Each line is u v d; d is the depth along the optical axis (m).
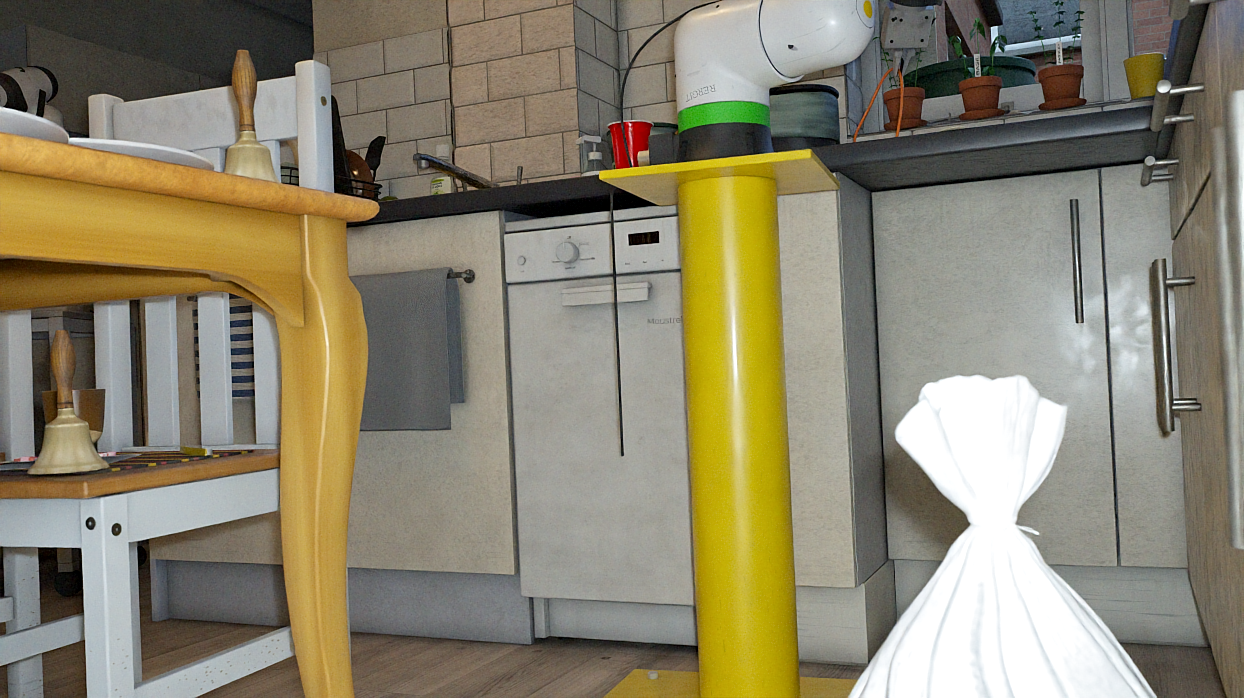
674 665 1.988
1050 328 1.988
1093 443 1.960
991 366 2.031
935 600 0.550
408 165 3.072
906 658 0.536
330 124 1.565
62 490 1.138
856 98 2.643
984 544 0.553
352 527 2.297
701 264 1.545
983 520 0.559
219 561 2.449
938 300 2.069
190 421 2.483
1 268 1.416
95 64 4.157
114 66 4.237
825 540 1.883
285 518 1.167
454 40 2.707
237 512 1.352
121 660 1.159
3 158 0.822
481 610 2.226
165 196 0.991
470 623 2.237
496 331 2.150
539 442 2.121
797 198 1.899
